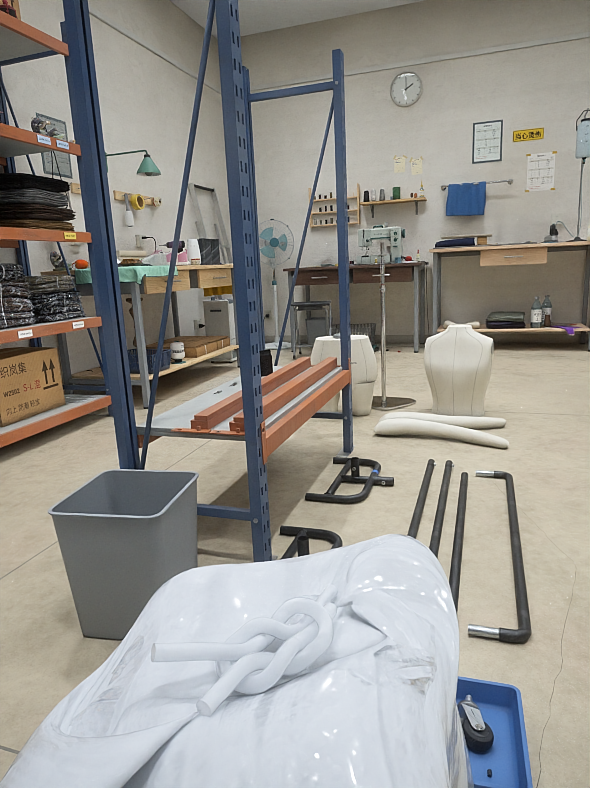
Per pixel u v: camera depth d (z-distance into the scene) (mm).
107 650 1144
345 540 1555
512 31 4445
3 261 2947
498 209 4767
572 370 3681
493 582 1319
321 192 5214
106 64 3690
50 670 1093
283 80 5096
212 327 4584
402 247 4755
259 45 5094
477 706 913
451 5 4539
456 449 2256
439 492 1846
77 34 1226
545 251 4297
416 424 2403
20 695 1030
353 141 5021
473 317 5031
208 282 3815
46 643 1174
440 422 2487
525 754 808
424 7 4604
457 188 4759
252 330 1270
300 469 2116
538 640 1113
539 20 4371
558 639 1113
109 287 1355
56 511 1140
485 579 1333
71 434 2734
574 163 4513
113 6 3740
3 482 2126
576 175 4527
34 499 1947
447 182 4848
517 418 2648
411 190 4957
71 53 1241
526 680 1009
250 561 1467
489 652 1086
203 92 4949
